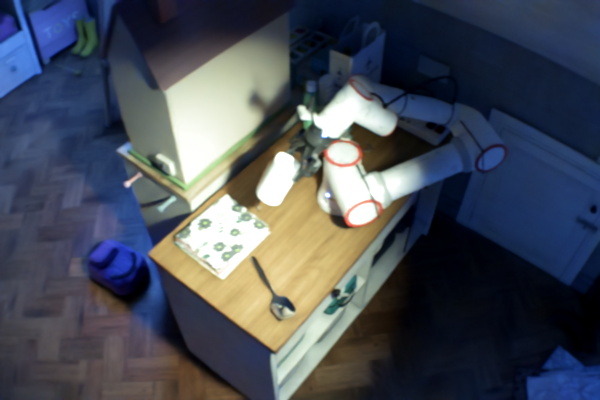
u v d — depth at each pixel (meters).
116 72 1.578
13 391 2.035
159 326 2.280
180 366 2.153
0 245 2.577
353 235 1.674
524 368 2.079
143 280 2.441
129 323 2.289
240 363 1.779
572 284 2.330
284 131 2.042
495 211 2.413
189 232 1.655
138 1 1.350
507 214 2.371
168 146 1.652
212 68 1.564
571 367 2.033
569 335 2.174
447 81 2.171
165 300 2.369
